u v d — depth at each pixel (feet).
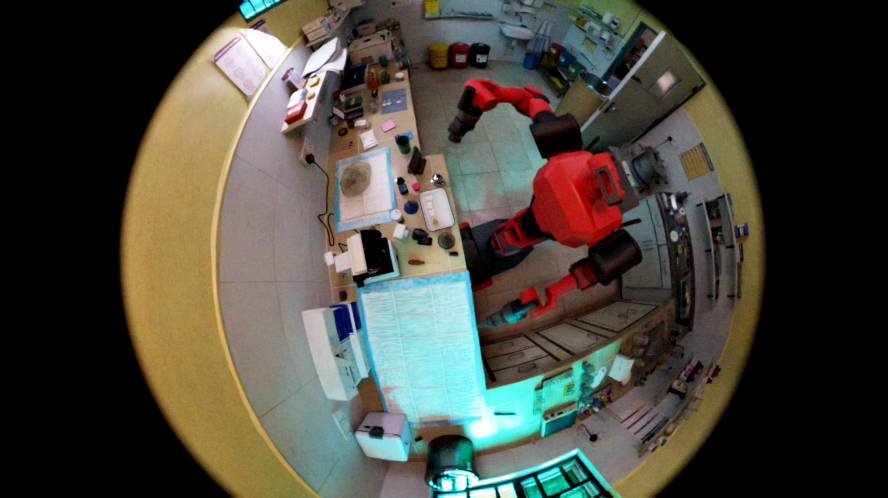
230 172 1.056
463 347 2.893
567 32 3.913
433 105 6.544
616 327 3.652
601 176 1.087
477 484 1.903
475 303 5.809
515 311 2.296
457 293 2.984
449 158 6.272
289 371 1.540
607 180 1.052
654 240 3.778
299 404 1.442
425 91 6.648
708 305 2.026
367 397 2.808
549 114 1.502
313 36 1.437
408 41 5.403
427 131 6.398
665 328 2.770
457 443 2.475
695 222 2.644
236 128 0.993
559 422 2.480
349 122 3.238
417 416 2.740
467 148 6.312
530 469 1.925
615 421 2.082
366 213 3.079
